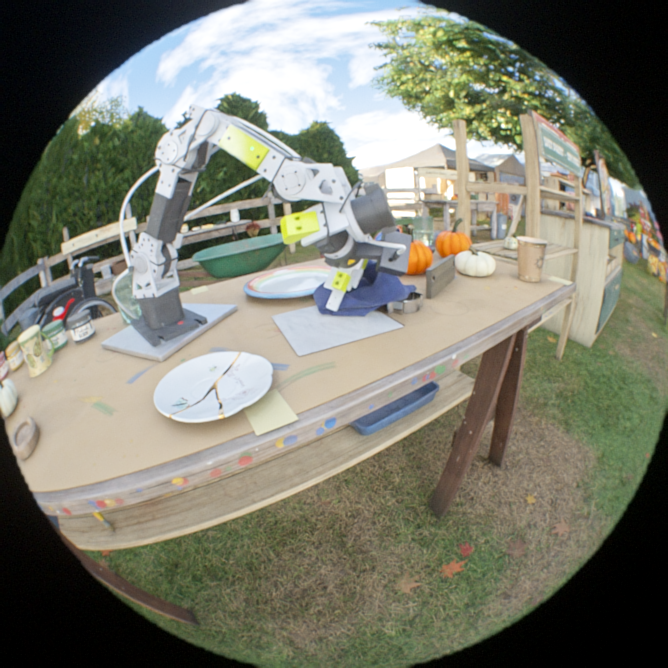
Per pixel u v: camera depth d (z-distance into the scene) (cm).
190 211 481.1
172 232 52.0
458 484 80.0
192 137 38.2
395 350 45.1
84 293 175.3
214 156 560.9
